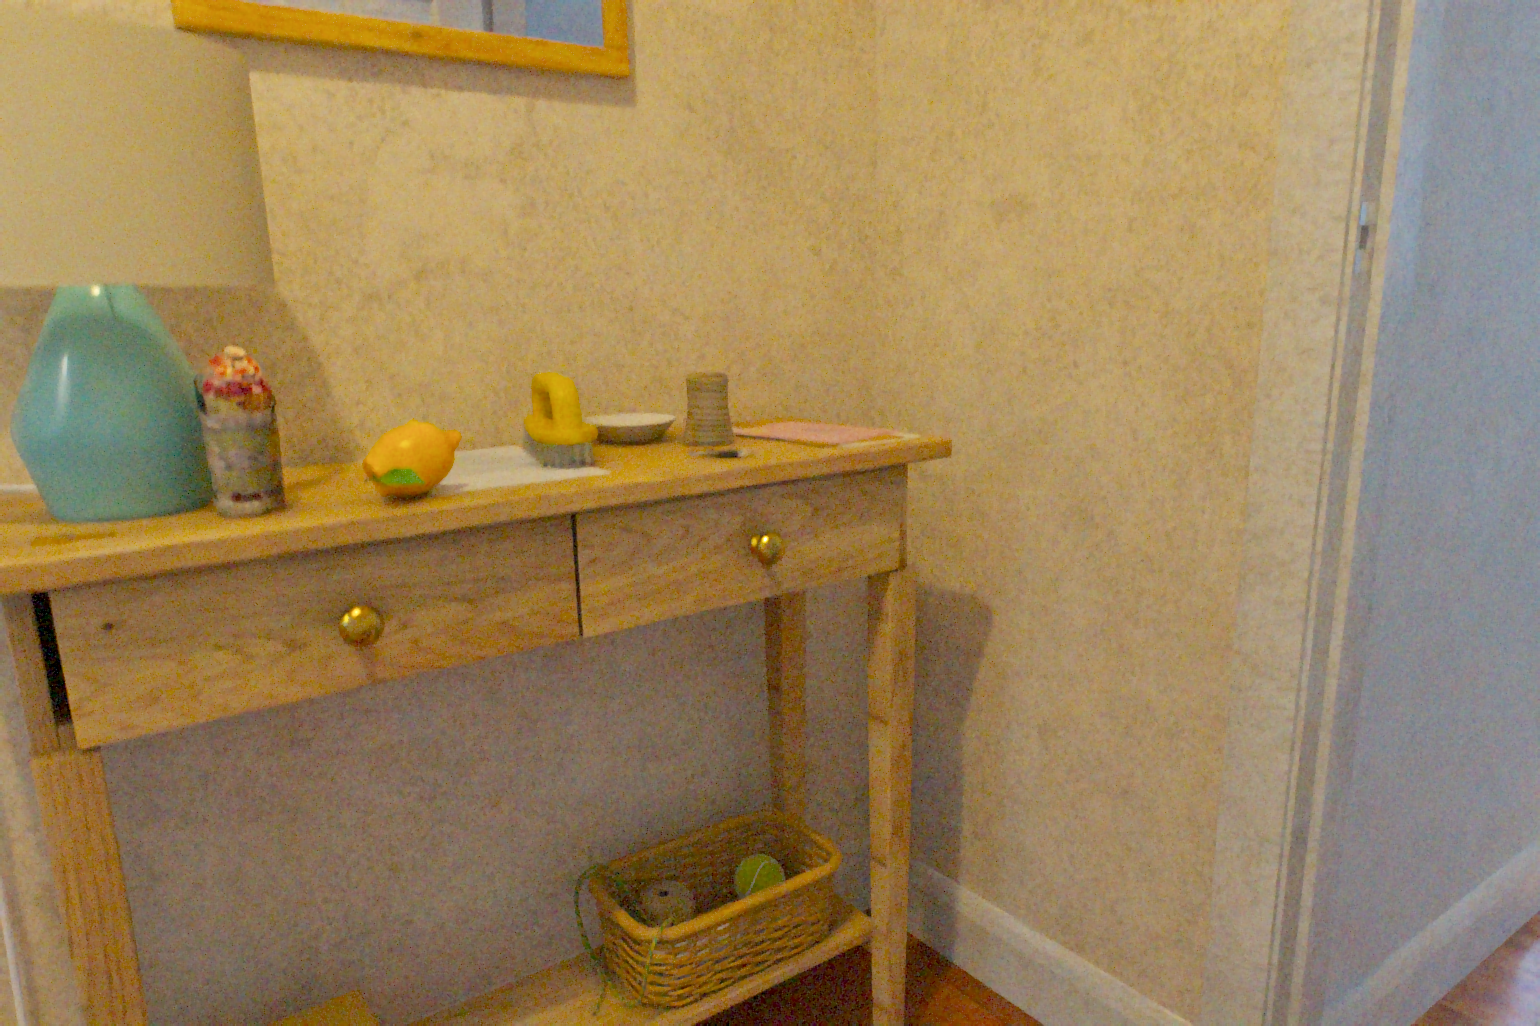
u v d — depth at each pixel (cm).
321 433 107.1
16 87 66.8
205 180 75.1
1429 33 95.5
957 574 141.9
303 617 81.1
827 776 158.0
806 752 154.6
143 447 78.6
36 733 73.6
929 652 148.9
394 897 120.6
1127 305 114.3
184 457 81.4
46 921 100.2
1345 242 94.6
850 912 135.3
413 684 117.5
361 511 82.1
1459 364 114.3
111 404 77.4
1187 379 109.8
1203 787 115.7
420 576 86.0
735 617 142.4
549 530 92.0
